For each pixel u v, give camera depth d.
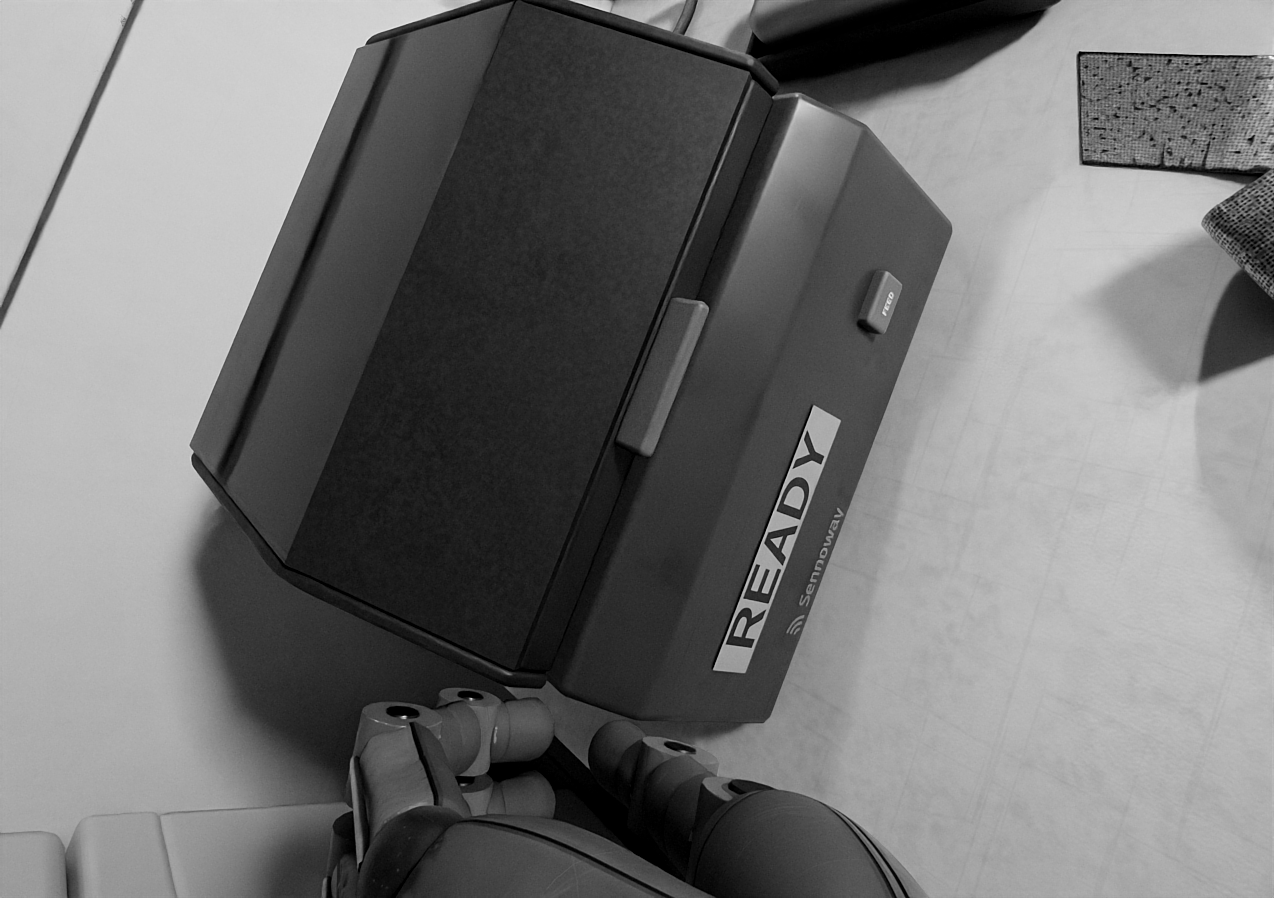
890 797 0.210
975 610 0.210
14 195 0.322
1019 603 0.202
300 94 0.398
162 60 0.357
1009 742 0.194
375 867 0.098
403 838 0.099
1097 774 0.179
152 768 0.410
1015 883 0.183
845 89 0.310
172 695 0.410
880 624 0.228
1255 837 0.156
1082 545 0.196
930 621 0.218
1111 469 0.197
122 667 0.391
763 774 0.240
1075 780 0.181
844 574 0.242
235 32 0.374
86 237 0.350
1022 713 0.194
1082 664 0.188
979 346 0.233
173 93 0.362
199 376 0.391
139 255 0.364
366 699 0.486
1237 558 0.173
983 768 0.196
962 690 0.206
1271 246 0.173
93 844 0.300
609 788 0.172
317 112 0.405
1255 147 0.195
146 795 0.410
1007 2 0.250
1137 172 0.216
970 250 0.246
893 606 0.227
